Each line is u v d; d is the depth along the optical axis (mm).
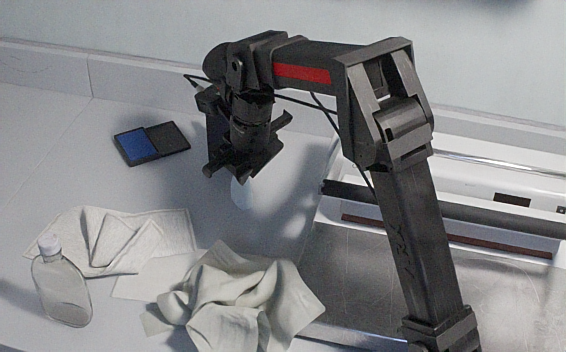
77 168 1285
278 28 1280
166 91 1393
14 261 1113
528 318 981
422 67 1251
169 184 1256
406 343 956
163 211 1186
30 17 1408
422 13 1189
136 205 1215
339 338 985
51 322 1025
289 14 1257
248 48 935
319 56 823
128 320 1032
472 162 1108
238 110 1031
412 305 848
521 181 1079
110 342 1001
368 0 1201
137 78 1392
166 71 1364
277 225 1184
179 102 1401
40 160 1301
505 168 1097
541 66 1186
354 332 969
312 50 848
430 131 797
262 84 951
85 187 1247
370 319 982
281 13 1260
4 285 1075
